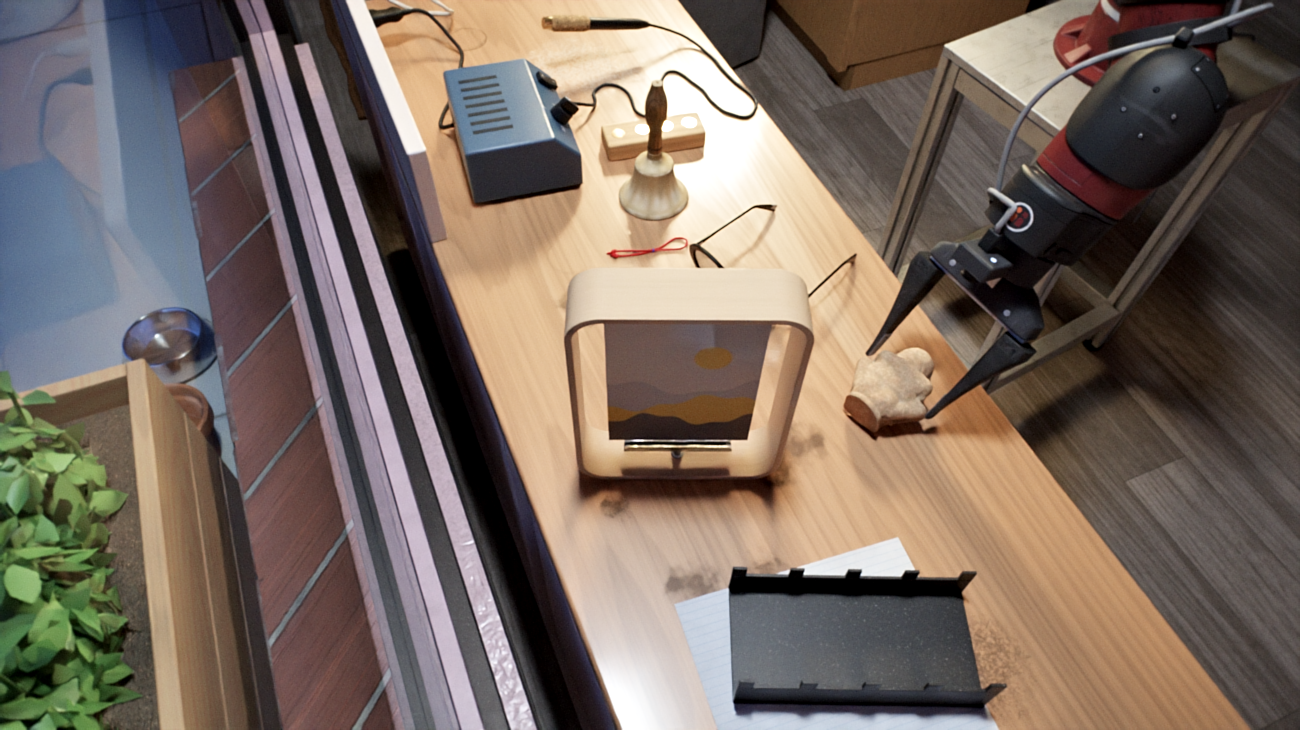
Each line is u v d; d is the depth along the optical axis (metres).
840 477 0.813
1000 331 1.487
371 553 1.018
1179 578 1.552
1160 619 0.740
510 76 1.029
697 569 0.756
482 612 1.025
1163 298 1.946
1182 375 1.820
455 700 0.896
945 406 0.816
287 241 1.309
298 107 1.496
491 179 0.985
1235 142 1.396
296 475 1.126
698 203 1.027
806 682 0.648
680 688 0.696
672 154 1.077
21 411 0.971
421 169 0.894
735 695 0.675
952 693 0.664
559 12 1.255
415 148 0.877
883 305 0.940
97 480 1.013
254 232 1.380
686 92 1.152
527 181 1.003
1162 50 0.644
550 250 0.976
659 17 1.253
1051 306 1.924
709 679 0.700
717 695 0.693
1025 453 0.834
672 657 0.711
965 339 1.862
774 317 0.617
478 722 0.883
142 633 0.947
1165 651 0.724
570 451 0.823
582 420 0.764
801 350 0.657
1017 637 0.728
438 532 1.035
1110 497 1.645
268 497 1.107
